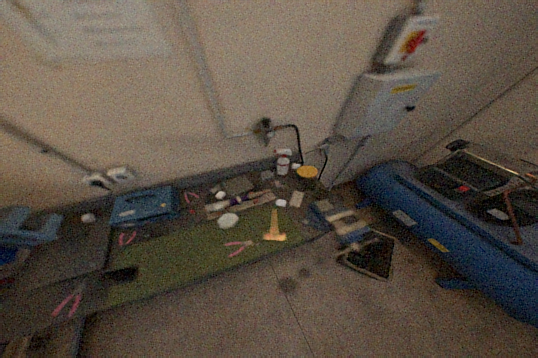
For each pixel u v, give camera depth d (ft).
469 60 2.692
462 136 4.972
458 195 3.277
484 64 2.891
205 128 2.252
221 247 2.359
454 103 3.714
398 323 3.571
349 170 5.274
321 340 3.438
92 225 2.626
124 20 1.223
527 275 2.691
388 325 3.556
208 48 1.519
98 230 2.559
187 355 3.366
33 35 1.156
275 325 3.632
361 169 5.536
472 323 3.523
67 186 2.376
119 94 1.613
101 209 2.934
